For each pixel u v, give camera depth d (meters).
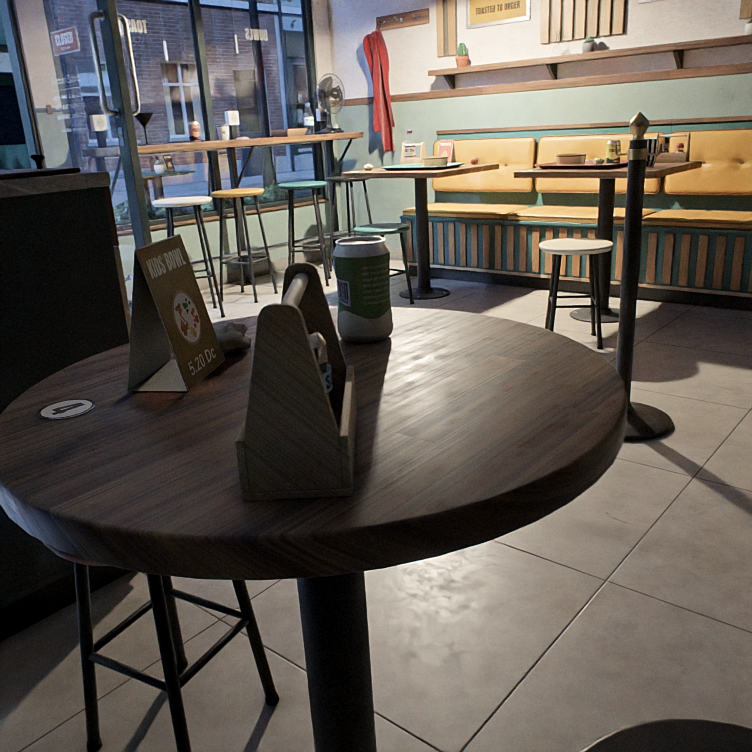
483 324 0.883
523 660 1.374
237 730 1.250
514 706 1.267
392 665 1.381
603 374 0.690
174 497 0.501
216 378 0.742
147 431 0.617
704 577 1.586
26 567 1.512
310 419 0.470
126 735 1.252
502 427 0.584
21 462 0.571
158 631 1.058
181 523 0.467
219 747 1.217
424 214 4.206
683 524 1.794
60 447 0.595
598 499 1.934
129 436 0.609
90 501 0.502
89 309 1.521
